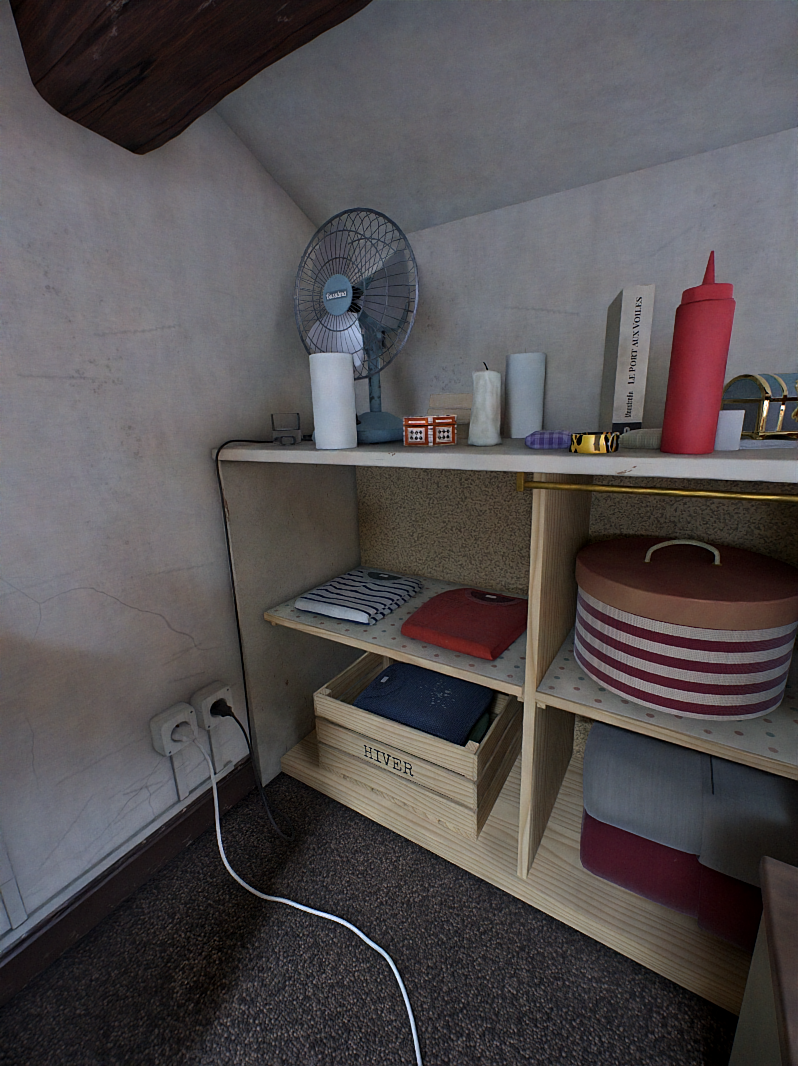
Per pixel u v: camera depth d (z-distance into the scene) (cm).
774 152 70.8
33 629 69.4
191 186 82.4
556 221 88.6
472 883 86.2
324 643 123.7
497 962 73.8
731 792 68.9
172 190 79.7
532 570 68.2
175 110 64.6
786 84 64.1
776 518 79.9
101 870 81.1
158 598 85.6
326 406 75.6
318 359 74.1
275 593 106.6
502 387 101.5
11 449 64.8
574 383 93.5
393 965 73.4
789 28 58.4
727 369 79.9
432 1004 68.9
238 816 102.5
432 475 114.4
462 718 98.1
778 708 65.6
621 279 85.1
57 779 74.5
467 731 97.1
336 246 84.0
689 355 48.9
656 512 89.6
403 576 116.0
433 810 94.0
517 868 82.9
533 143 79.1
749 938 66.5
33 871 73.0
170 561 86.9
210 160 84.8
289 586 110.2
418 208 97.4
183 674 91.8
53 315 67.3
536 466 56.9
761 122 69.3
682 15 59.1
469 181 88.7
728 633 60.3
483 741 88.4
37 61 60.1
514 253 93.9
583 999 68.8
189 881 88.5
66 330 68.8
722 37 60.5
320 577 119.4
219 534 95.3
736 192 74.1
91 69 57.3
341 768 106.3
